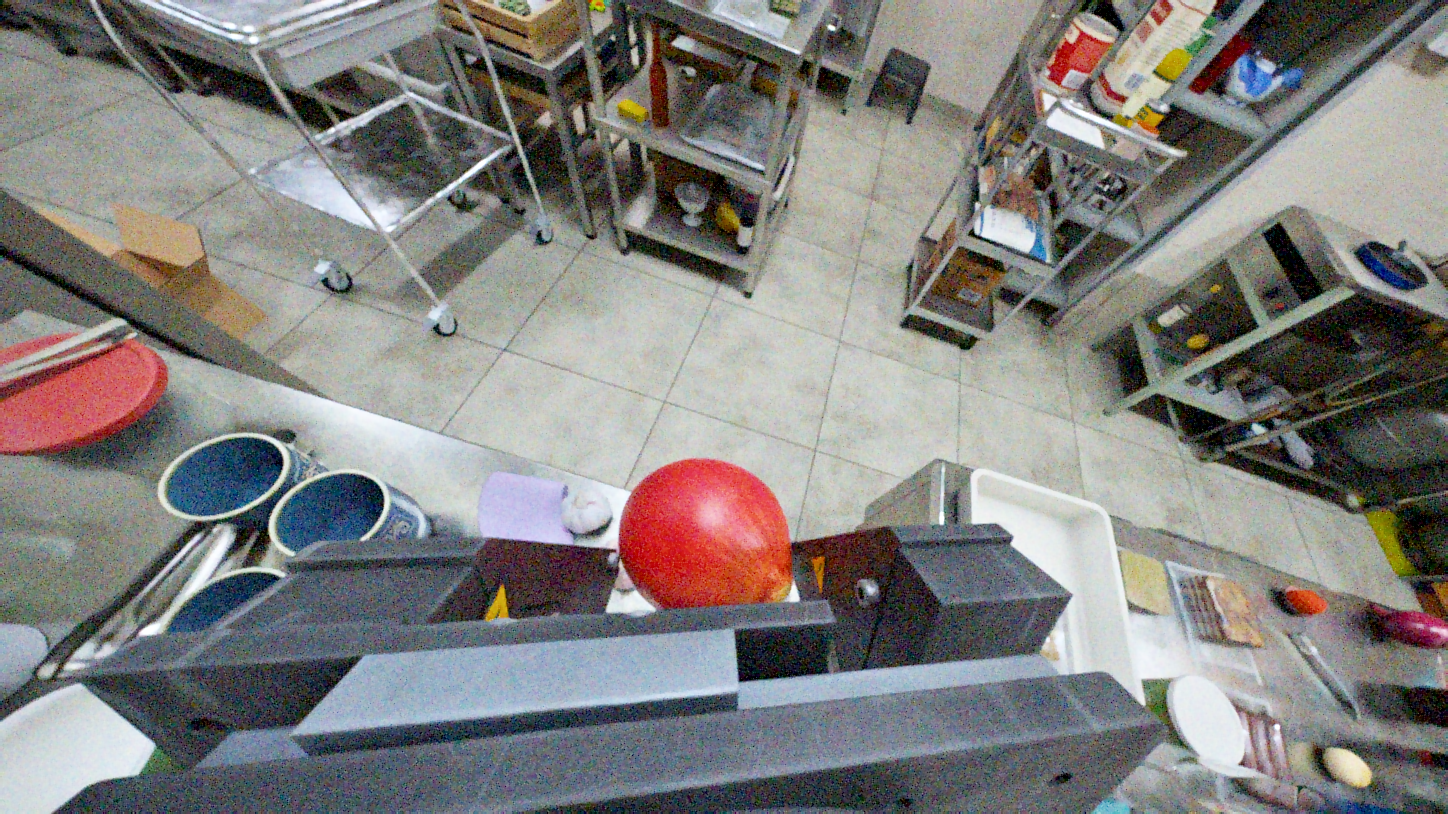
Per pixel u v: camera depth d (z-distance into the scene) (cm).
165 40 145.4
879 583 7.6
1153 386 174.9
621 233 164.8
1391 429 168.8
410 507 33.5
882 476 153.5
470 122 134.9
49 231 41.2
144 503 34.4
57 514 32.9
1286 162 135.9
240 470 32.5
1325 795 62.3
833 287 194.5
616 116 129.9
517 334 146.7
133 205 136.9
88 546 32.4
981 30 263.8
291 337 128.9
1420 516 204.7
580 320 155.2
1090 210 170.4
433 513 38.7
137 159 144.8
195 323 53.4
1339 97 120.6
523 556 7.2
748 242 160.9
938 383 181.4
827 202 224.3
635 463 135.2
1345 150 130.1
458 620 5.3
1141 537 76.8
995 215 145.1
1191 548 78.3
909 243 223.9
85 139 143.9
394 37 98.1
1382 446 172.2
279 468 34.5
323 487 31.3
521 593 7.1
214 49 84.6
